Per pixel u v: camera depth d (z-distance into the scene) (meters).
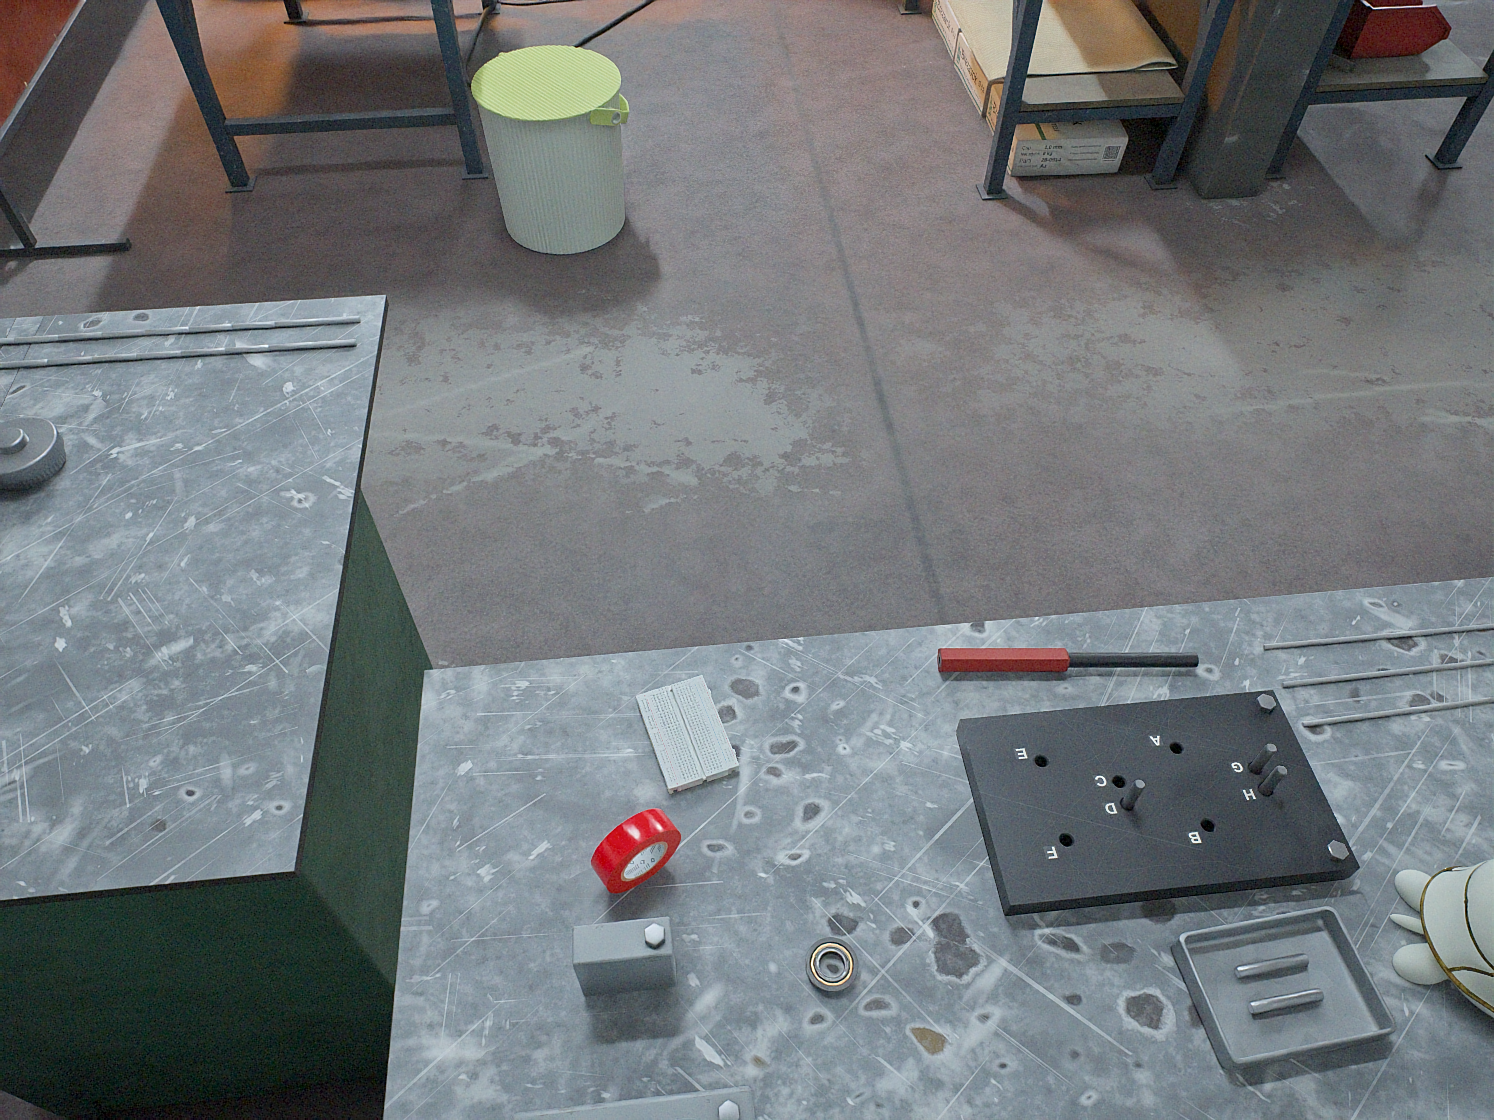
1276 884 0.723
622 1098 0.644
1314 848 0.723
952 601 1.976
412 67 3.222
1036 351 2.420
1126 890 0.704
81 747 0.746
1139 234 2.706
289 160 2.897
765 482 2.161
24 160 2.889
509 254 2.637
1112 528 2.090
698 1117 0.611
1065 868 0.713
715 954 0.698
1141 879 0.709
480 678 0.830
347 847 1.055
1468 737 0.803
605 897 0.722
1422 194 2.826
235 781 0.730
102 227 2.698
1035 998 0.682
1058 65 2.726
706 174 2.866
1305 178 2.871
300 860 0.703
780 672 0.835
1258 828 0.732
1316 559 2.044
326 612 0.820
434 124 2.734
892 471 2.183
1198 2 2.741
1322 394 2.336
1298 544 2.067
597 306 2.512
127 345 1.014
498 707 0.814
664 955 0.637
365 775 1.135
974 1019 0.674
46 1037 1.168
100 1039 1.192
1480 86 2.740
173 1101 1.408
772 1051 0.661
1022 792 0.748
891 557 2.041
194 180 2.833
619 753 0.790
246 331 1.027
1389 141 2.991
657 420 2.272
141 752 0.743
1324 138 2.999
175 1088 1.364
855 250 2.656
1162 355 2.414
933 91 3.150
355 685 1.125
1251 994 0.681
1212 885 0.710
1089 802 0.744
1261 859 0.718
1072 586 2.000
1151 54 2.723
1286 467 2.196
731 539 2.067
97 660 0.791
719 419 2.275
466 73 3.173
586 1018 0.673
